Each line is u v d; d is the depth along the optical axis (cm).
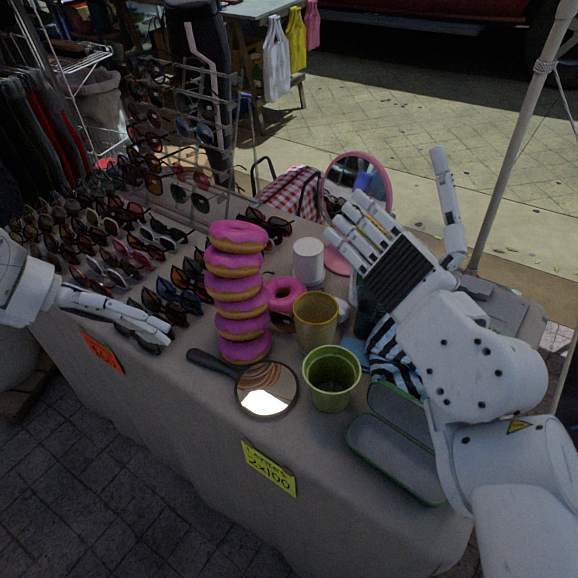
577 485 35.4
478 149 286.8
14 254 50.4
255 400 72.9
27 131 136.0
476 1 342.1
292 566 115.5
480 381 35.8
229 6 278.9
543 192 247.6
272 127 327.4
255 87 300.9
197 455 100.4
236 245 69.3
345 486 63.3
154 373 80.2
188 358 80.2
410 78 382.5
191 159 270.1
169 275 98.2
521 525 32.9
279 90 295.4
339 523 69.4
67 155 147.0
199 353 80.4
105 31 364.8
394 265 48.4
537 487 33.6
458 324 37.9
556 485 32.8
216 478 103.5
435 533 58.5
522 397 37.0
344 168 86.6
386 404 67.8
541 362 40.4
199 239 107.4
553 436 35.8
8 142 130.2
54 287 57.1
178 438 101.7
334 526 72.0
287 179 206.4
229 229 70.1
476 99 343.2
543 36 332.9
